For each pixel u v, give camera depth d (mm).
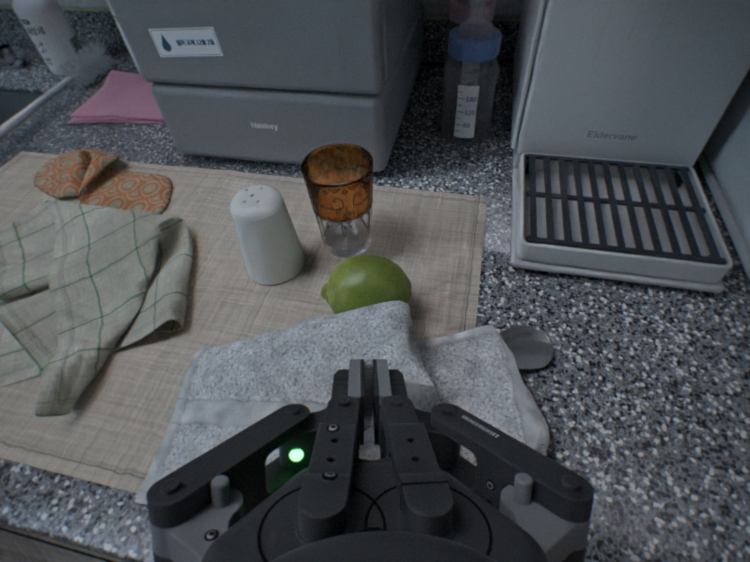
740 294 365
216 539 108
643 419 301
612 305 365
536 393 318
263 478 142
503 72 651
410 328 321
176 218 430
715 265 342
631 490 273
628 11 348
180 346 361
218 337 365
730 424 296
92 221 452
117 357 353
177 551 115
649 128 411
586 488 123
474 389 308
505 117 568
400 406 164
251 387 301
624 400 311
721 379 317
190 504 120
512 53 643
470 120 504
